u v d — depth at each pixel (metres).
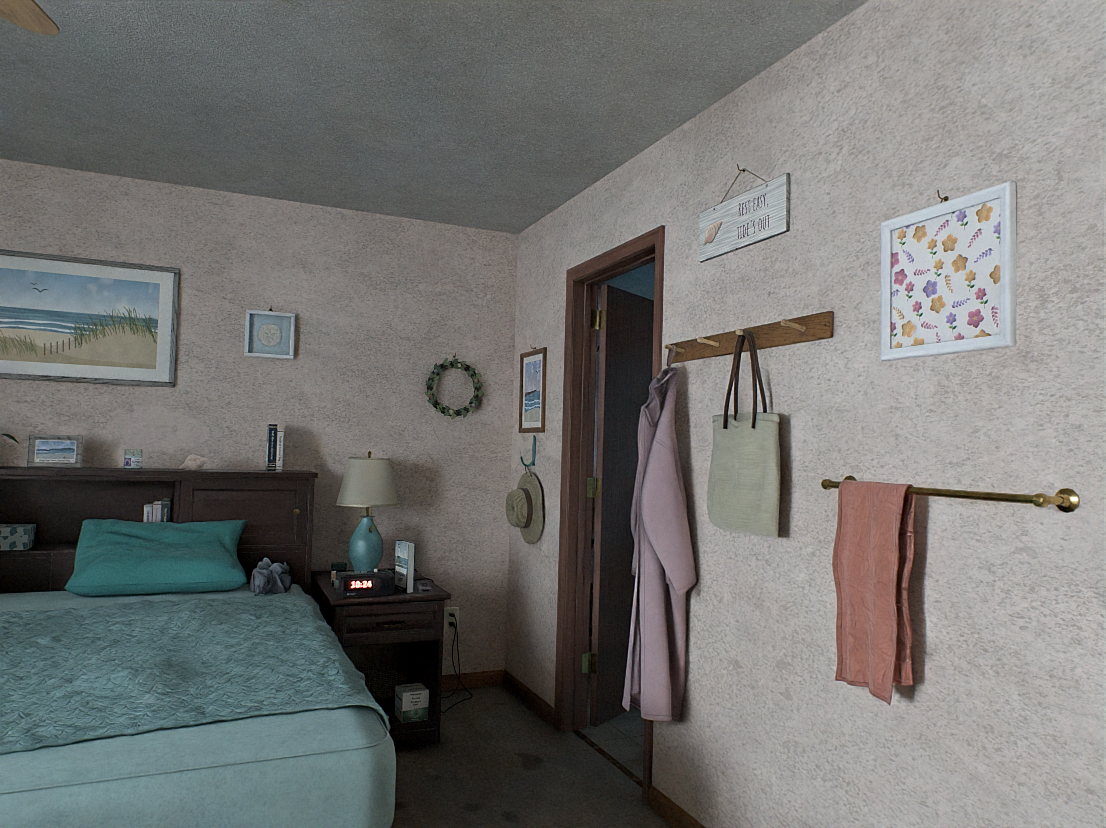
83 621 2.499
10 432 3.329
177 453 3.586
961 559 1.690
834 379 2.058
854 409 1.990
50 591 3.117
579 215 3.565
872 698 1.899
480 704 3.845
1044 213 1.552
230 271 3.694
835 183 2.084
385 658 3.928
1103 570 1.422
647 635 2.574
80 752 1.498
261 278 3.749
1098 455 1.438
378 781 1.623
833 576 1.900
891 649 1.749
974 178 1.699
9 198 3.346
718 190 2.574
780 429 2.246
